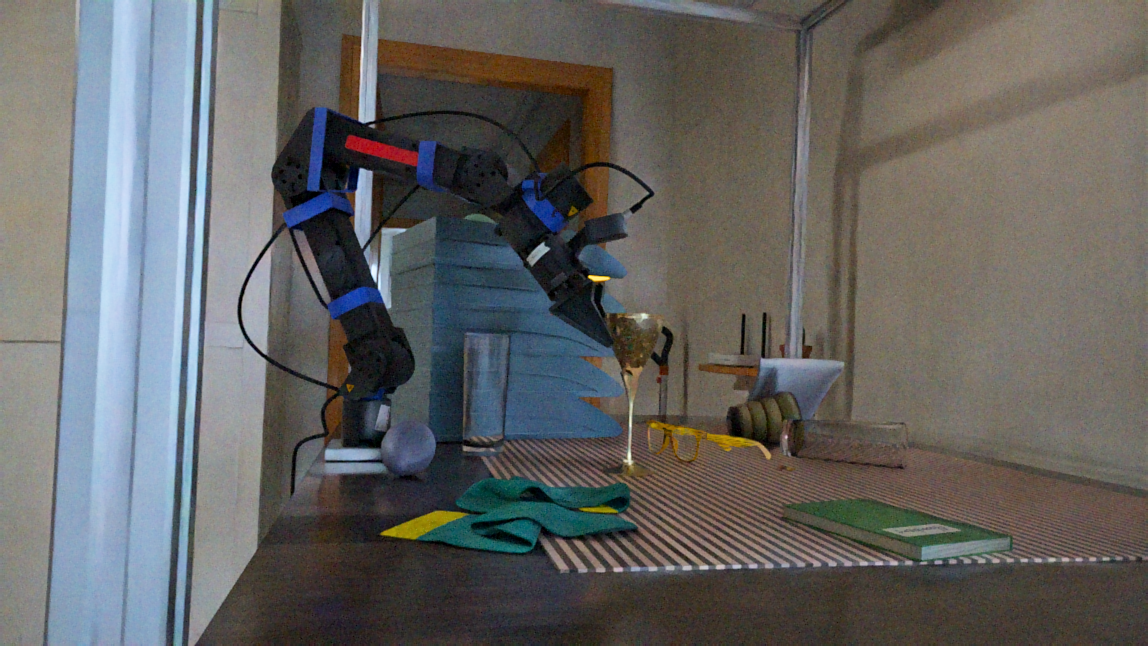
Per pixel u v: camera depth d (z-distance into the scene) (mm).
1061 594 517
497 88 4477
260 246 2244
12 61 2112
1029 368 1322
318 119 964
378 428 964
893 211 1694
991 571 565
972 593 510
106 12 214
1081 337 1228
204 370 2212
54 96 2134
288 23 2407
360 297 965
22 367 2109
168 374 216
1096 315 1204
